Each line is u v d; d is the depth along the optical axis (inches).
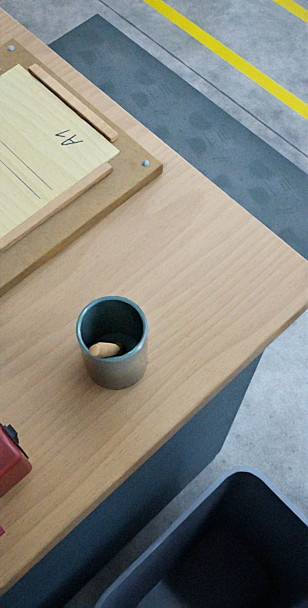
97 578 53.77
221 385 25.76
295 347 62.80
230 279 27.29
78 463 23.91
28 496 23.40
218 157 73.34
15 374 25.54
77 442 24.26
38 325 26.49
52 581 35.79
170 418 24.61
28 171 29.06
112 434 24.38
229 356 25.71
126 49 81.40
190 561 54.08
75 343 26.10
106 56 80.91
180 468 42.00
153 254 27.92
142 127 31.16
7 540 22.73
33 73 31.67
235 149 73.82
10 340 26.21
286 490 56.70
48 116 30.51
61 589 41.25
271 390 60.87
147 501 41.58
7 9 85.40
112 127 30.29
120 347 24.27
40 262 27.44
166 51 81.32
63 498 23.35
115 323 25.19
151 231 28.46
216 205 29.02
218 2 85.22
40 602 38.31
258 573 53.56
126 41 82.04
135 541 55.03
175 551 47.79
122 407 24.85
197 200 29.16
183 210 28.93
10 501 23.33
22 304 26.95
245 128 75.19
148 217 28.80
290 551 45.55
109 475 23.69
